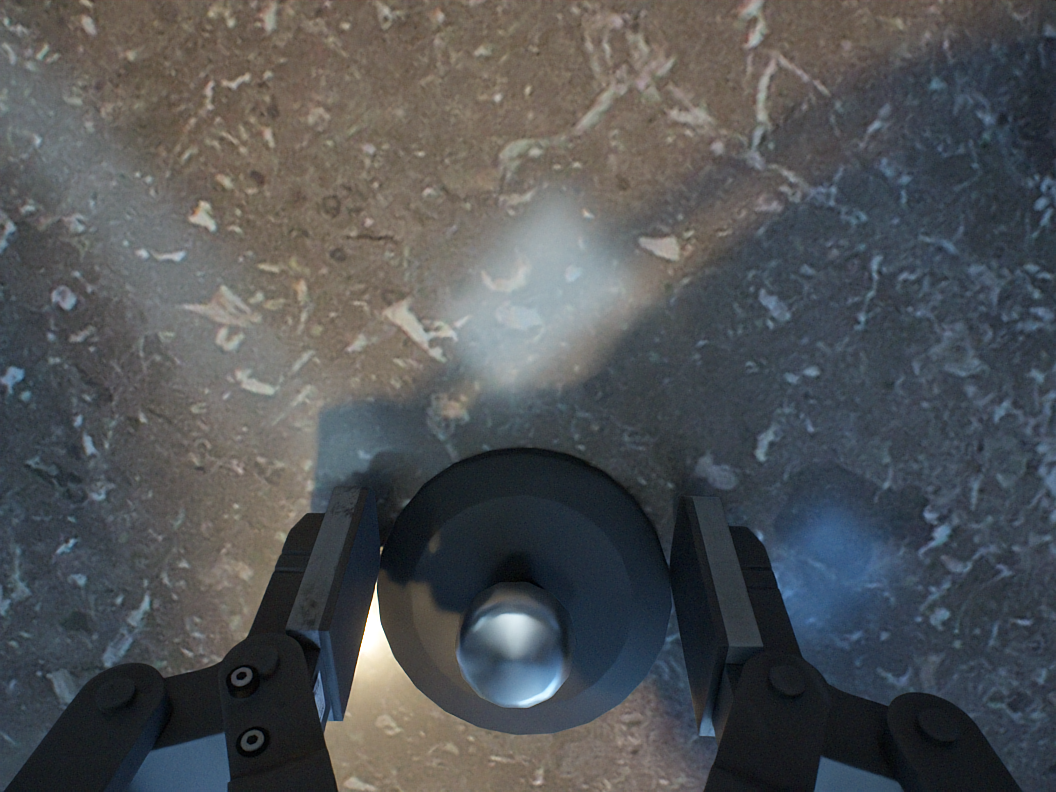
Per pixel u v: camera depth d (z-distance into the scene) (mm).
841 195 150
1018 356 151
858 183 149
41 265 164
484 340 159
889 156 148
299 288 160
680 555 149
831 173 149
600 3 149
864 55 146
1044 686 159
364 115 155
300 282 160
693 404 157
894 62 146
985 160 147
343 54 154
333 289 160
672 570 156
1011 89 145
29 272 165
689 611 139
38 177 162
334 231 158
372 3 152
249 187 159
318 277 160
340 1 152
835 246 151
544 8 150
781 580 160
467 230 156
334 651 124
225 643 172
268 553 169
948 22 144
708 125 150
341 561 132
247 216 159
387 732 172
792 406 156
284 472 166
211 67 156
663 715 166
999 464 154
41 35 158
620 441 159
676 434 158
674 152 151
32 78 159
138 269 163
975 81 145
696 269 154
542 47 150
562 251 155
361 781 174
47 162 161
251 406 165
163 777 111
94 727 105
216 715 112
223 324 163
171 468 168
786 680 110
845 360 154
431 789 173
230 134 157
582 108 151
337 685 127
